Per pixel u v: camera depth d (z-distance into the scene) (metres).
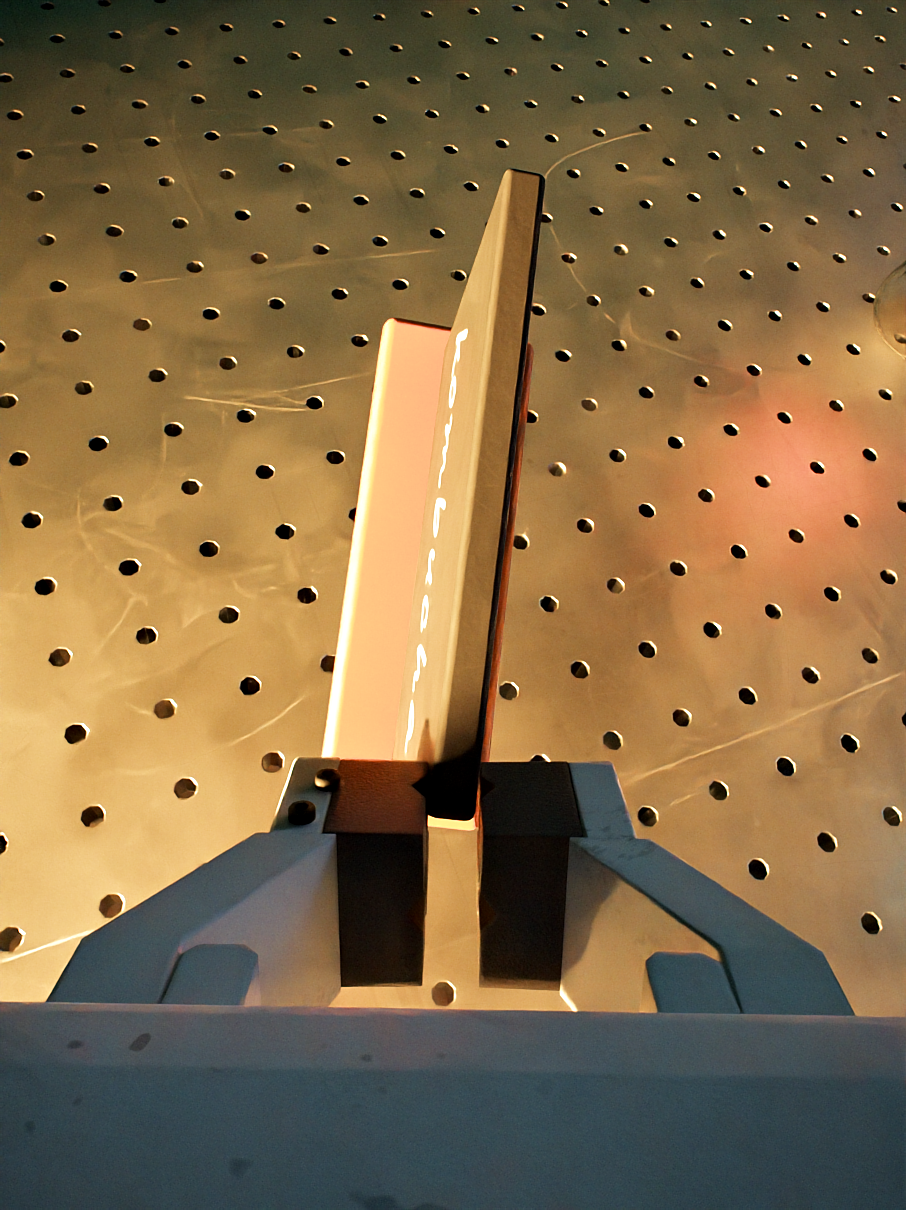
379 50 0.452
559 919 0.091
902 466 0.370
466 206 0.407
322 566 0.309
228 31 0.448
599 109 0.455
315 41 0.448
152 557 0.302
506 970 0.093
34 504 0.305
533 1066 0.051
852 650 0.324
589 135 0.444
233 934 0.077
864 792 0.298
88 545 0.300
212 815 0.265
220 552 0.306
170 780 0.268
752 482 0.354
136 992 0.066
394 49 0.459
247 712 0.281
